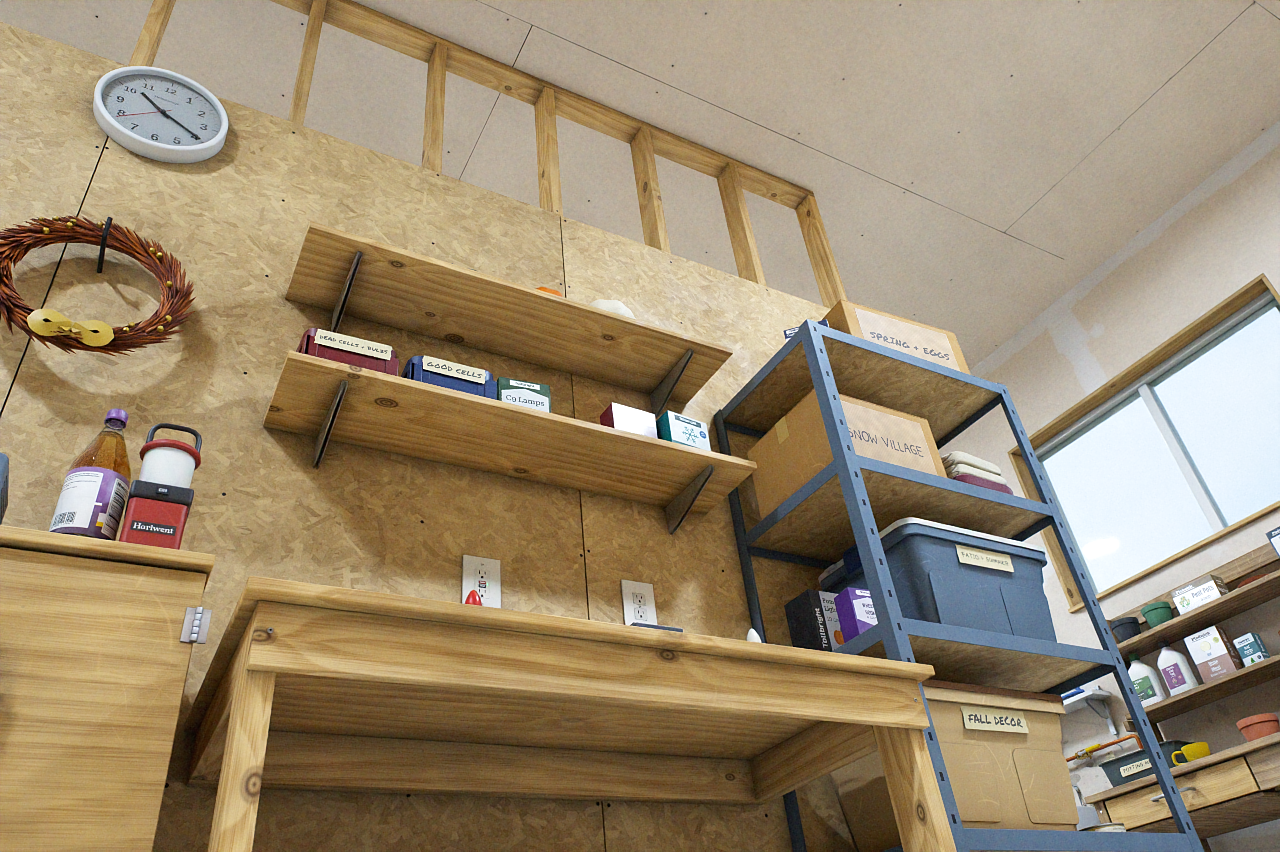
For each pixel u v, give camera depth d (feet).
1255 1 11.095
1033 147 12.576
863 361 8.408
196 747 4.954
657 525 7.789
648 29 10.604
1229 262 12.802
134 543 4.405
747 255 11.152
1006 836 5.694
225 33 10.141
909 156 12.488
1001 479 8.474
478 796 5.759
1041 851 6.319
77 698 3.739
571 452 7.116
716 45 10.854
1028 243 14.088
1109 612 13.243
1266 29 11.428
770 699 5.015
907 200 13.130
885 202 13.119
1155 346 13.512
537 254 9.030
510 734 5.743
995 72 11.542
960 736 6.320
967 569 7.428
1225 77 11.953
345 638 4.043
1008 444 15.490
